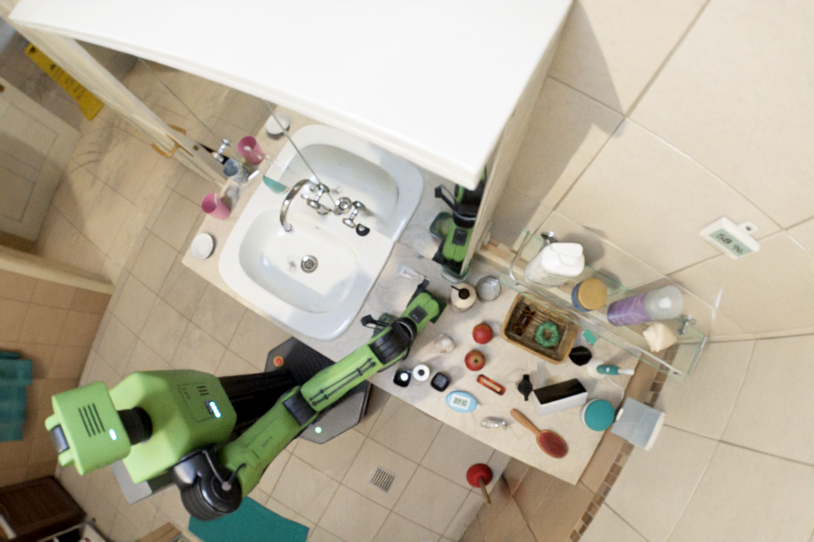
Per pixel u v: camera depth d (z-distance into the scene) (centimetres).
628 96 36.5
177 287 220.2
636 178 48.9
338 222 128.4
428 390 121.3
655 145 40.7
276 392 157.7
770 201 34.8
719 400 70.3
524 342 121.4
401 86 26.4
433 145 25.5
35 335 164.9
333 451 202.0
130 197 232.4
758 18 18.6
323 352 124.5
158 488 67.2
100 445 41.8
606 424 110.2
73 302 189.3
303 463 201.5
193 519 196.7
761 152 30.2
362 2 27.9
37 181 216.6
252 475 71.8
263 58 27.5
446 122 25.7
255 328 214.1
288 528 195.1
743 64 23.4
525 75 26.1
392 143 27.2
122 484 64.9
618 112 39.9
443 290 125.7
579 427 117.0
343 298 125.0
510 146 39.7
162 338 215.9
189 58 28.2
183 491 62.8
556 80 40.9
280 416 87.0
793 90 21.5
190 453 62.2
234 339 213.7
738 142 31.5
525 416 118.5
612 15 28.1
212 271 130.5
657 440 86.4
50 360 182.0
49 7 33.4
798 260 38.8
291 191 104.8
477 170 25.2
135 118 130.5
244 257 132.4
